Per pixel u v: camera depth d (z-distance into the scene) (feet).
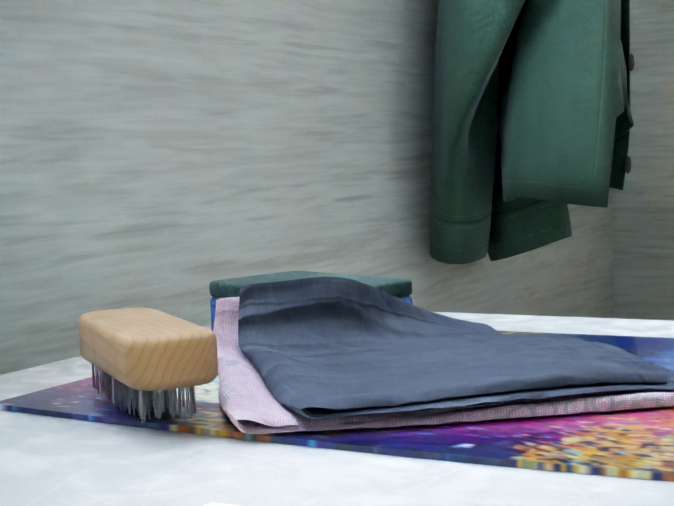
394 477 1.249
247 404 1.502
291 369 1.605
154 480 1.266
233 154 3.084
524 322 2.277
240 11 3.101
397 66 3.855
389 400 1.431
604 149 3.668
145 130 2.779
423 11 4.013
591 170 3.678
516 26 3.935
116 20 2.683
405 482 1.229
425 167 4.034
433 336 1.953
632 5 5.655
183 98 2.901
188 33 2.913
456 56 3.742
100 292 2.652
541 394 1.455
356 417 1.441
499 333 2.015
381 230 3.772
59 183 2.535
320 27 3.444
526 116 3.699
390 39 3.812
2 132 2.389
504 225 4.054
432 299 4.090
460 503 1.148
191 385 1.473
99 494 1.217
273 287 1.905
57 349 2.534
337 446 1.372
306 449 1.380
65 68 2.544
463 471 1.261
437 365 1.672
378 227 3.755
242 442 1.423
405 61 3.902
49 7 2.497
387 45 3.795
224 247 3.055
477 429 1.411
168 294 2.861
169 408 1.527
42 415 1.601
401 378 1.590
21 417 1.591
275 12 3.242
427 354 1.763
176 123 2.879
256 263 3.179
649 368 1.681
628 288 5.794
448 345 1.833
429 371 1.631
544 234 4.100
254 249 3.171
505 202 4.054
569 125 3.681
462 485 1.209
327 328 1.886
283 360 1.648
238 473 1.286
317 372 1.626
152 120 2.801
